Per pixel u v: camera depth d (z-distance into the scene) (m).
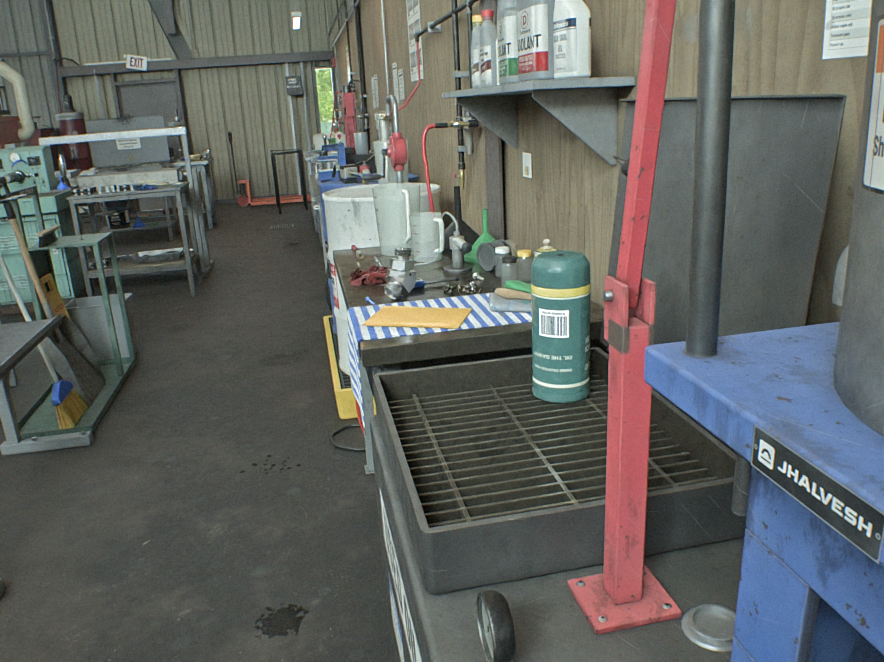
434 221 2.357
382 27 5.486
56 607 2.144
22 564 2.366
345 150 5.502
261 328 4.899
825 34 0.980
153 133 6.131
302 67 11.536
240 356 4.353
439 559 0.962
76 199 5.487
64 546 2.463
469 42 2.719
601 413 1.398
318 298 5.597
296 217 9.985
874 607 0.392
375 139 6.815
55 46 10.714
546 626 0.909
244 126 11.832
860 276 0.385
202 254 6.511
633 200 0.767
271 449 3.123
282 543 2.431
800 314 0.966
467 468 1.216
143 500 2.749
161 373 4.134
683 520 1.027
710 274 0.478
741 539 1.061
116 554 2.406
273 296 5.738
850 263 0.406
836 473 0.338
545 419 1.387
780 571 0.479
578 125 1.659
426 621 0.934
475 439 1.335
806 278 0.953
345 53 9.217
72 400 3.502
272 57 11.400
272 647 1.949
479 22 2.324
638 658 0.846
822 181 0.920
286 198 11.570
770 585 0.492
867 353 0.379
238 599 2.154
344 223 3.258
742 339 0.528
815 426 0.386
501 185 2.629
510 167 2.572
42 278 3.890
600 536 1.005
